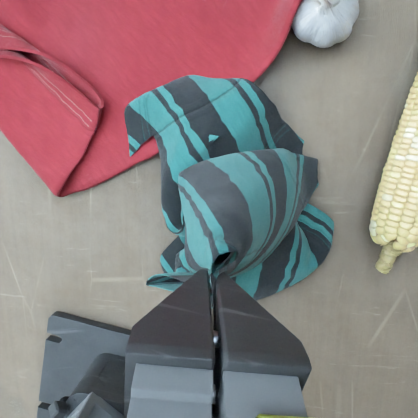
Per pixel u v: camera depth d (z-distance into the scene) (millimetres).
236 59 287
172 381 100
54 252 340
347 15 246
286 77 292
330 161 301
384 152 295
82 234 334
